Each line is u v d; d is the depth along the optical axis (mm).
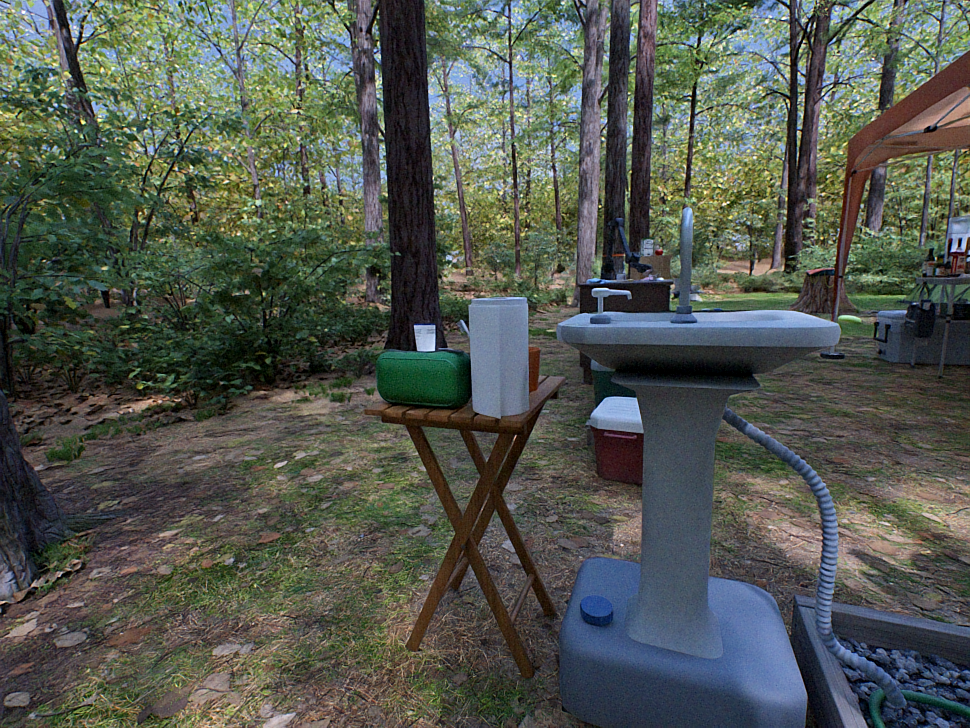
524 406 948
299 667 1165
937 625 1058
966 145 4204
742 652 934
